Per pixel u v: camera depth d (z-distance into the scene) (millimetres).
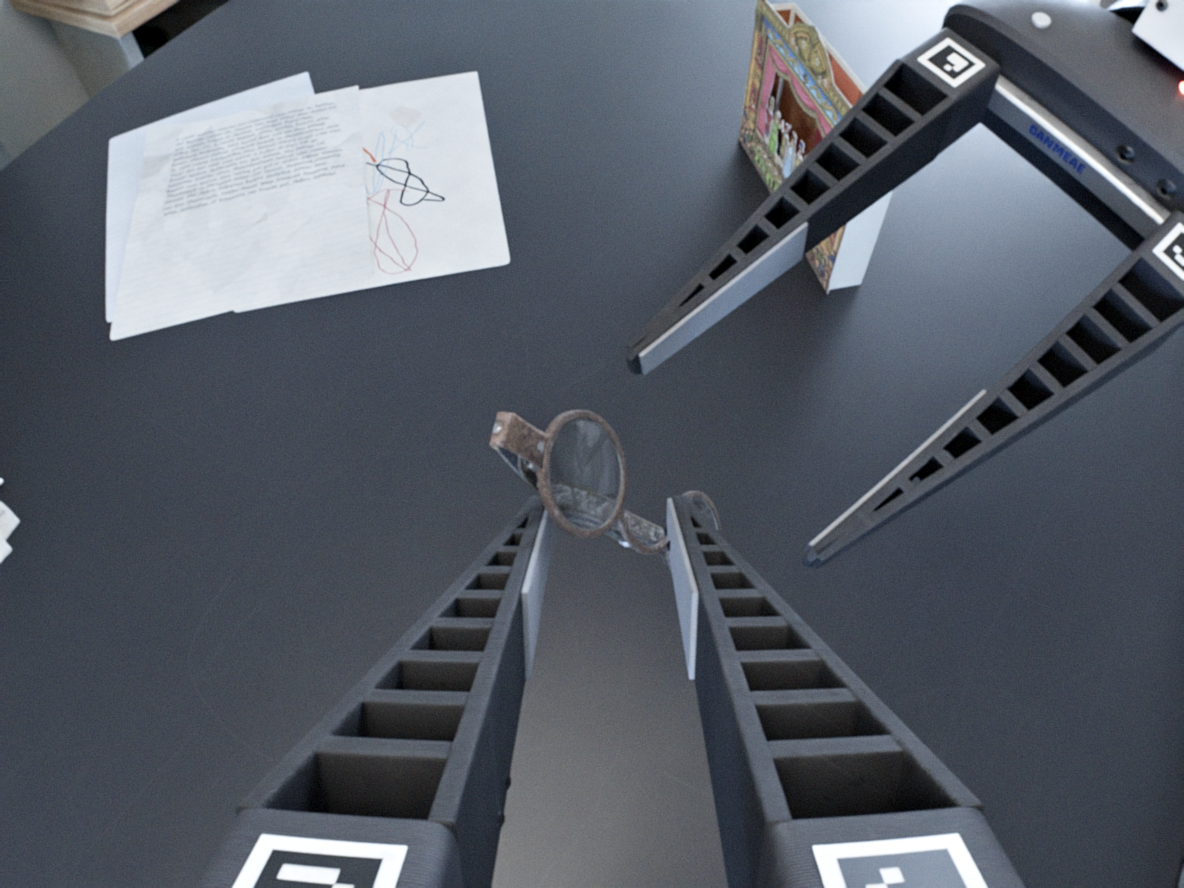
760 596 123
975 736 382
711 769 107
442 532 457
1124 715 381
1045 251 576
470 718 87
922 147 205
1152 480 461
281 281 572
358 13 801
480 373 520
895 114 201
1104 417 489
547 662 414
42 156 692
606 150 646
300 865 62
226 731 394
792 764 80
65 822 363
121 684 407
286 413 507
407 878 62
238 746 389
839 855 63
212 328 550
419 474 479
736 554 142
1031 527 447
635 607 429
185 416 508
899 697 396
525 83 707
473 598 124
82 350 545
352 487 475
